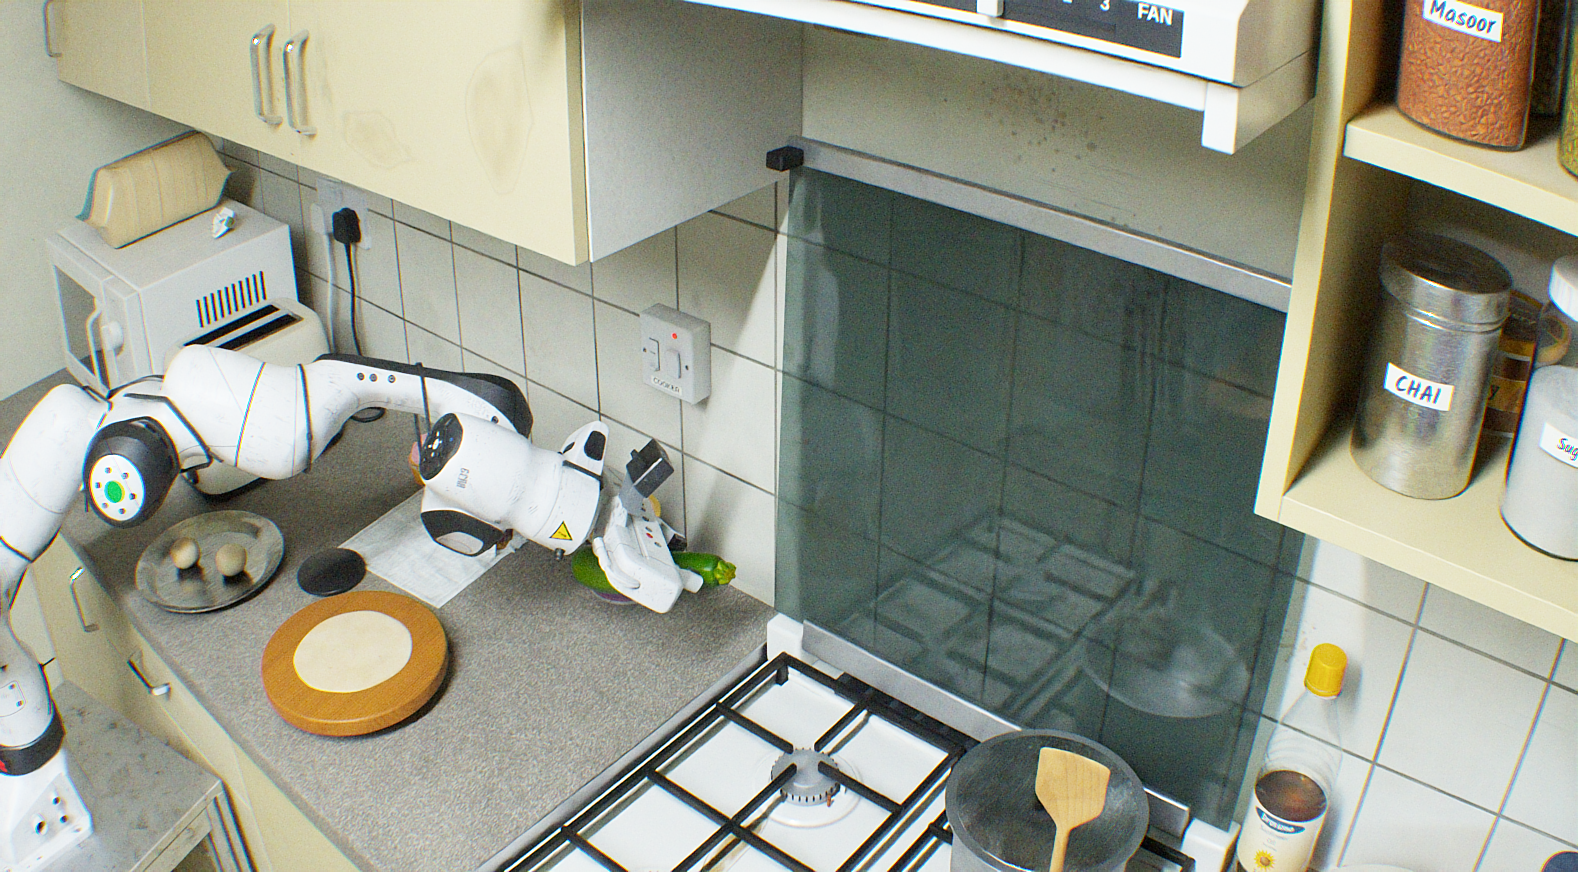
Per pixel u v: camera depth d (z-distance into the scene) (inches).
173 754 61.27
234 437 49.33
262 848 61.19
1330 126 26.90
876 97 49.30
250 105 55.95
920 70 47.61
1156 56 23.49
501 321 69.78
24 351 80.89
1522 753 39.79
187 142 76.61
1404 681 42.48
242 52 55.07
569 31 40.69
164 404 48.79
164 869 56.24
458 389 54.54
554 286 65.76
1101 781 37.77
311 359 71.58
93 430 49.15
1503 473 31.63
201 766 64.00
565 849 50.15
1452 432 29.60
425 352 75.99
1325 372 31.46
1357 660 43.58
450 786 51.45
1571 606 26.35
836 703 58.03
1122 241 42.65
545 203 43.89
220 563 62.29
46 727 53.66
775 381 57.88
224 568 62.28
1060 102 44.35
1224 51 22.55
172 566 63.51
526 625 60.95
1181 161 42.13
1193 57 23.00
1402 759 43.40
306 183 79.43
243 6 53.82
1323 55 26.42
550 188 43.46
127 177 72.76
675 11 44.29
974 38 26.46
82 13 68.87
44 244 80.26
